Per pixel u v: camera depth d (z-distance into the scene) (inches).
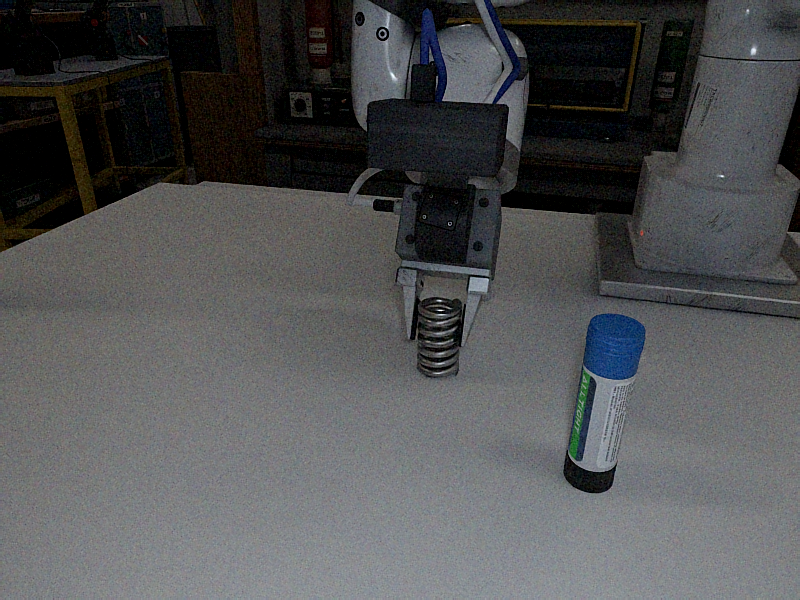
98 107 113.22
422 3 14.73
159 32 136.18
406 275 15.38
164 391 15.28
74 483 12.39
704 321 18.67
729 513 11.72
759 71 18.02
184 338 17.65
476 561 10.71
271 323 18.48
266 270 22.05
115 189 120.51
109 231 25.64
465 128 11.09
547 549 10.95
